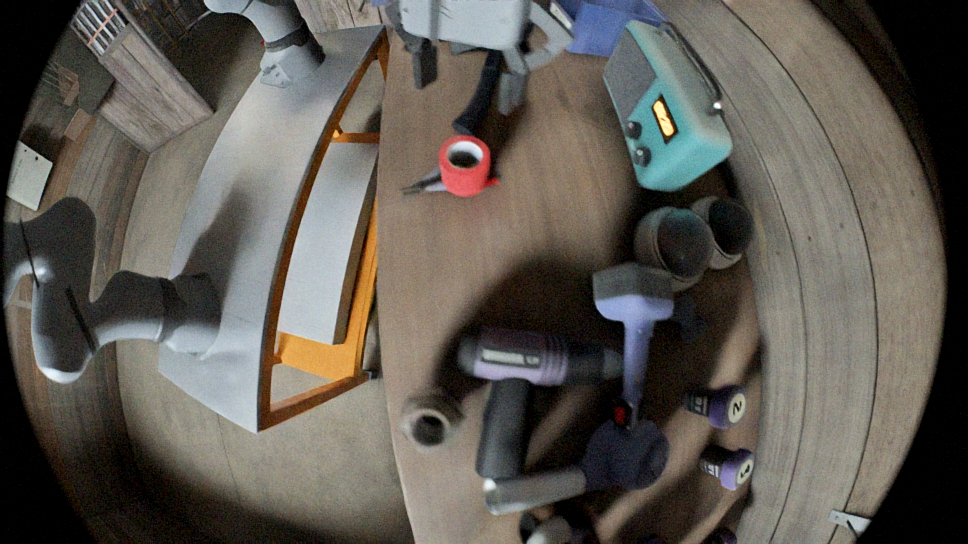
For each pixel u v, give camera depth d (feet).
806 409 0.596
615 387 0.981
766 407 0.894
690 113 0.731
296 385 3.505
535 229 1.125
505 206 1.145
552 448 0.919
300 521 2.843
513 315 1.041
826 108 0.409
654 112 0.911
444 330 1.020
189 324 1.049
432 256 1.085
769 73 0.670
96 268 2.702
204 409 3.195
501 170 1.186
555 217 1.141
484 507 0.835
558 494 0.639
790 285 0.838
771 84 0.690
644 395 0.773
